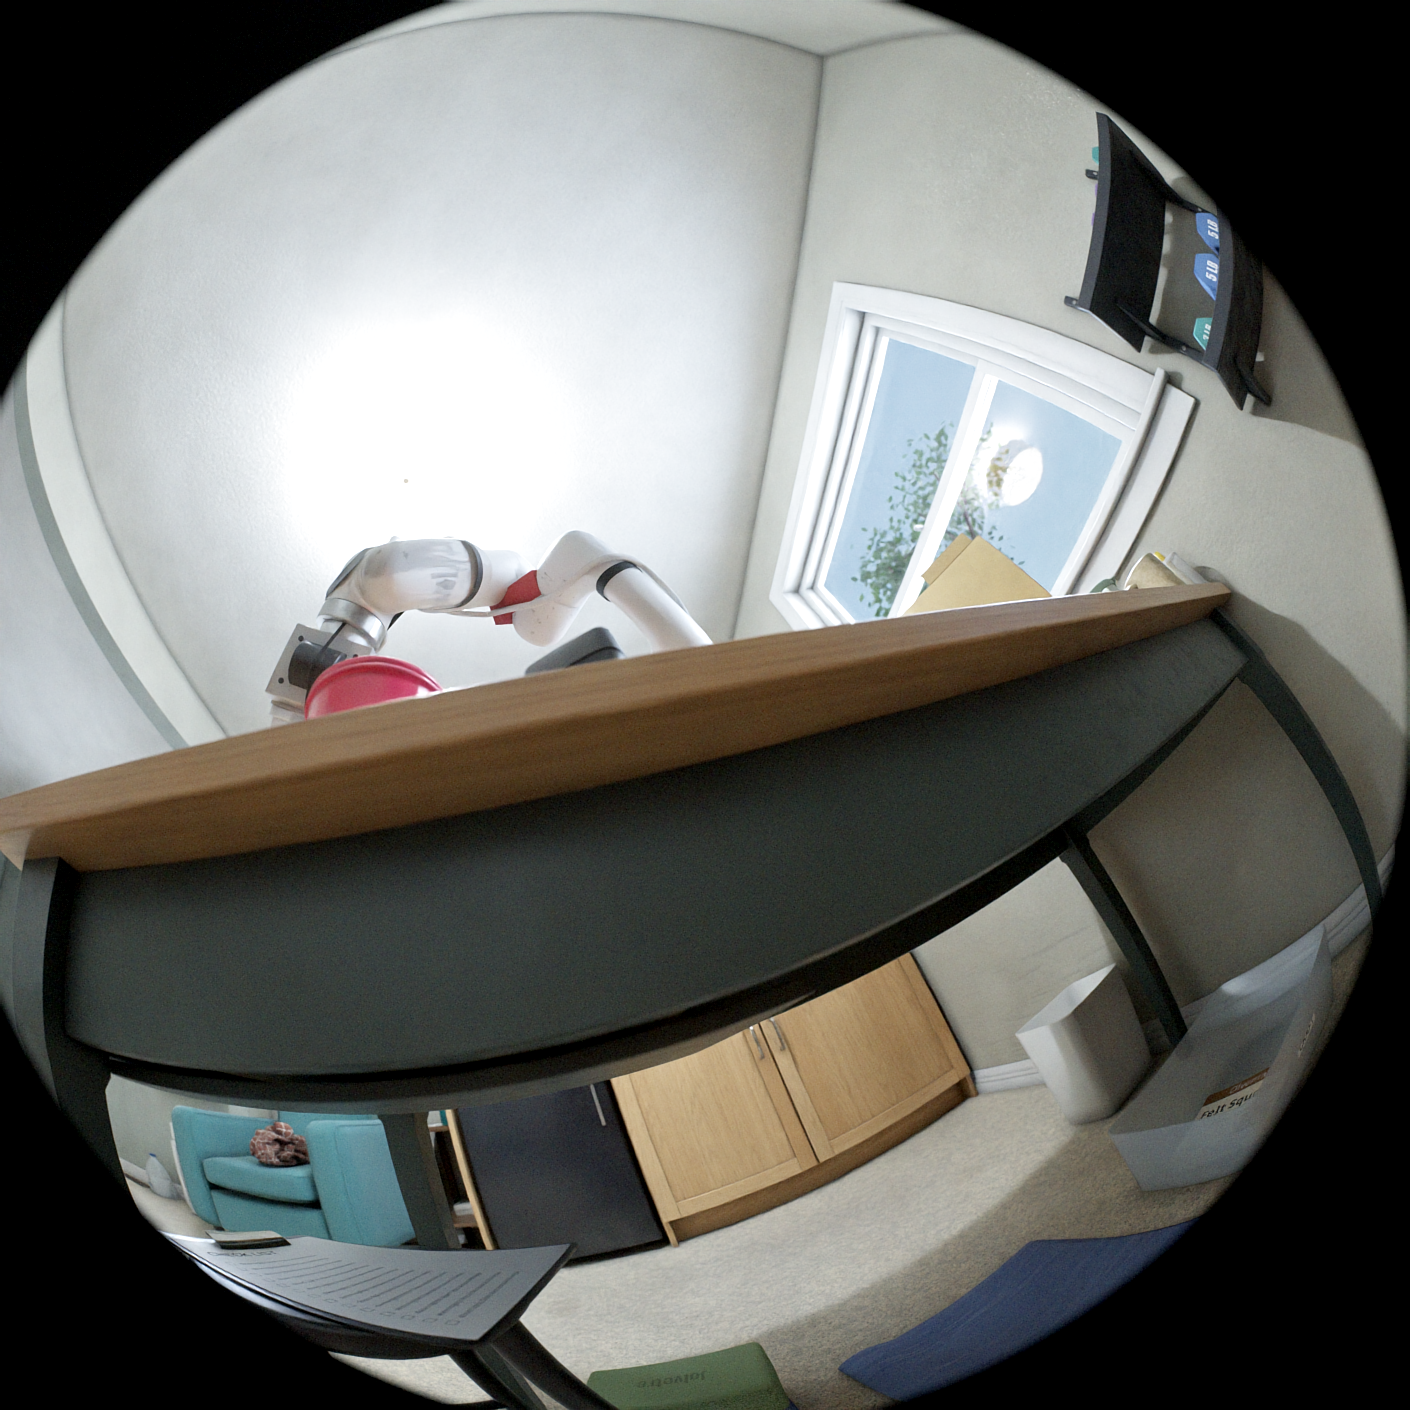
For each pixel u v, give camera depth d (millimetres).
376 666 257
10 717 1014
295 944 152
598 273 1221
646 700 196
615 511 1931
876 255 1012
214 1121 741
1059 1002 847
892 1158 1021
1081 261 502
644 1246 914
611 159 916
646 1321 455
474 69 500
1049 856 834
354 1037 133
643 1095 1209
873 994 1459
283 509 1384
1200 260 190
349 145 573
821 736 255
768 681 211
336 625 420
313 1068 120
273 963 144
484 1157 1018
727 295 1387
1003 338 780
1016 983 1097
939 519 1289
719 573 2345
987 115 405
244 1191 553
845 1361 192
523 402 1483
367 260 921
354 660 256
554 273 1180
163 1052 97
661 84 706
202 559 1333
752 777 234
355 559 437
